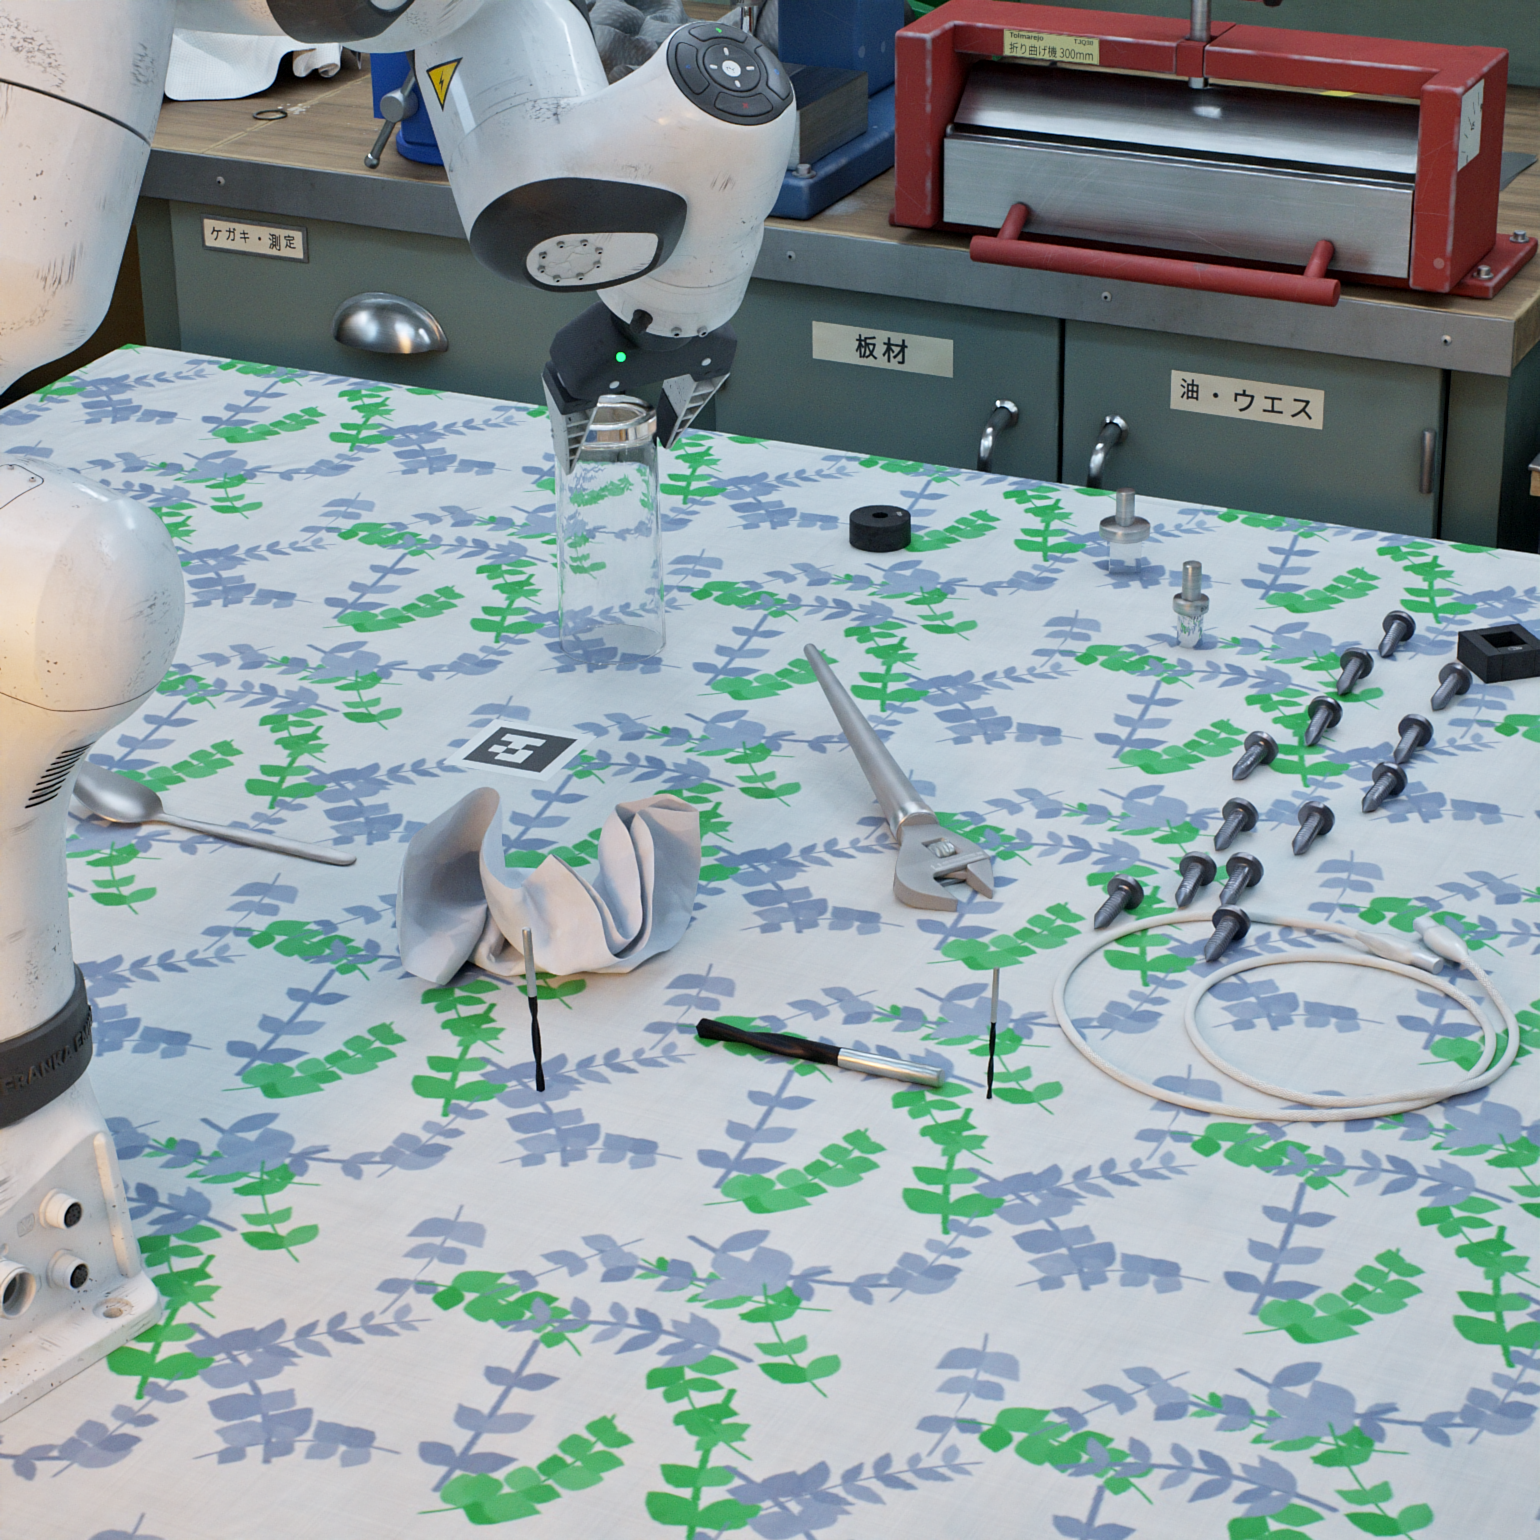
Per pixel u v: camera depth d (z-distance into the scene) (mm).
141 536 1501
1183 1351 1630
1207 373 2663
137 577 1492
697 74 1973
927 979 1937
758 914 2005
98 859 2074
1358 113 2586
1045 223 2665
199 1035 1894
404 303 2928
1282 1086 1834
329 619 2377
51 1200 1620
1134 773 2157
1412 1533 1512
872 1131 1800
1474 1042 1871
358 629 2362
